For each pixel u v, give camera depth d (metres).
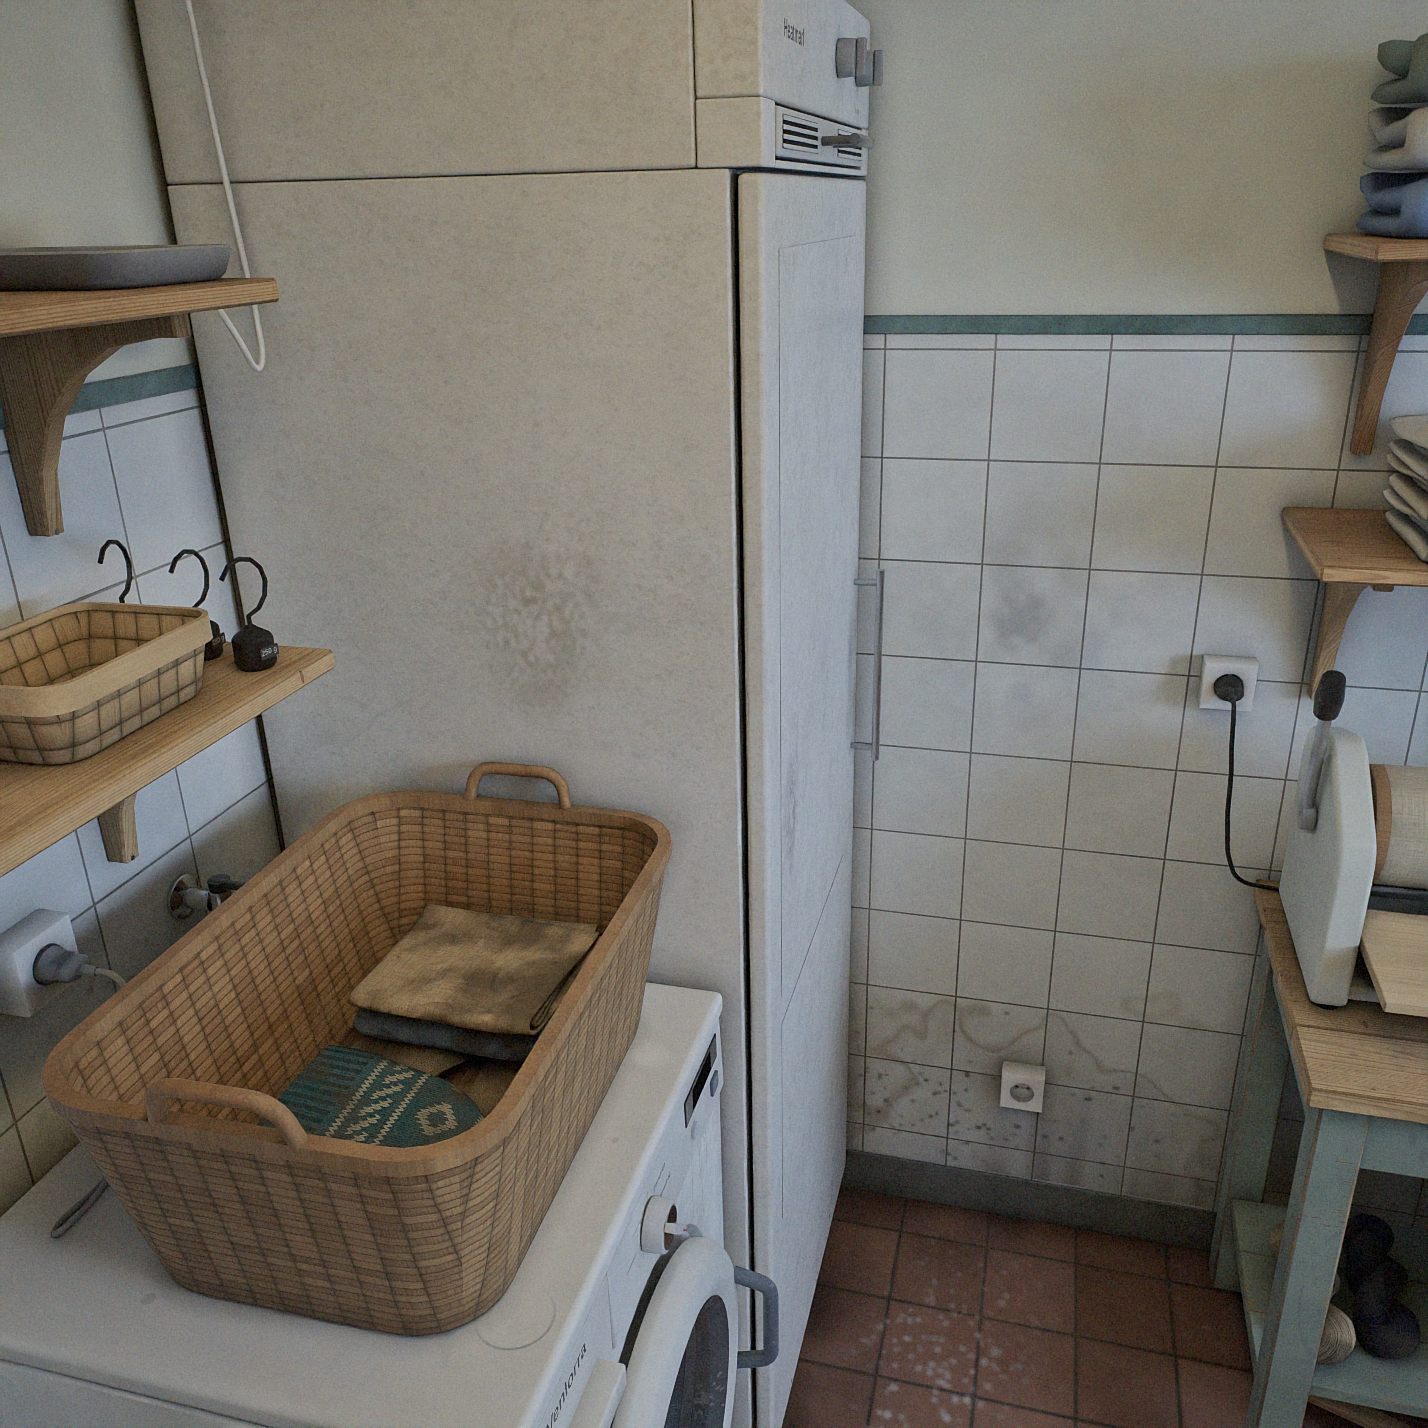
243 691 1.095
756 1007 1.441
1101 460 1.692
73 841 1.213
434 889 1.437
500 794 1.420
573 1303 1.024
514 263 1.182
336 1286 0.976
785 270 1.202
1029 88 1.548
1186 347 1.612
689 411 1.192
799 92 1.204
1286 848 1.747
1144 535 1.715
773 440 1.216
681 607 1.272
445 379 1.245
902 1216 2.221
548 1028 1.004
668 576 1.263
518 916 1.400
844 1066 2.124
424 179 1.175
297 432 1.312
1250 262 1.557
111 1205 1.138
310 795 1.493
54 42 1.115
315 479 1.328
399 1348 0.987
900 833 1.988
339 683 1.420
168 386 1.283
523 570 1.304
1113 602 1.761
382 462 1.299
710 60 1.070
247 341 1.287
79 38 1.142
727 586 1.250
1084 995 2.012
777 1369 1.691
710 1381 1.453
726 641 1.273
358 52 1.146
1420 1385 1.663
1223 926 1.903
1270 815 1.818
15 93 1.079
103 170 1.182
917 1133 2.204
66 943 1.166
